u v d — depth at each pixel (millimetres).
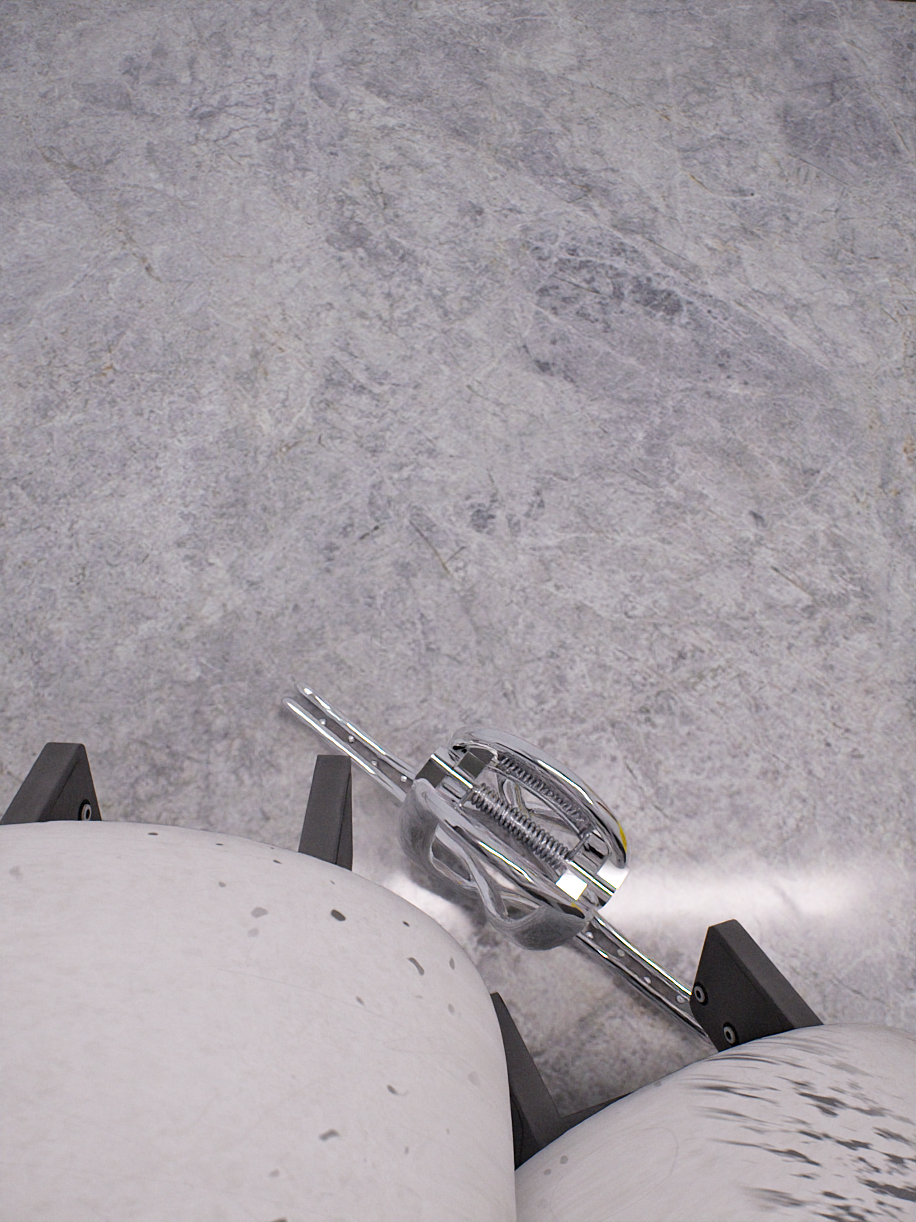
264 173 245
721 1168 85
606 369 227
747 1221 81
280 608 200
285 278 232
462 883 161
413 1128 64
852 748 194
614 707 195
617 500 213
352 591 202
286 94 256
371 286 233
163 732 189
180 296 229
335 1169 58
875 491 218
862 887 184
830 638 203
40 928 67
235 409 218
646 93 263
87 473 210
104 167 244
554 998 174
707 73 267
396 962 75
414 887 180
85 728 189
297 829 183
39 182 241
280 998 66
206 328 226
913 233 248
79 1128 55
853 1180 83
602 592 205
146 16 266
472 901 180
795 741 194
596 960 173
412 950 78
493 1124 72
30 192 239
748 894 182
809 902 182
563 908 126
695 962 177
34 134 247
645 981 171
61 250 233
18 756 186
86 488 208
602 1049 171
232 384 220
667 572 207
